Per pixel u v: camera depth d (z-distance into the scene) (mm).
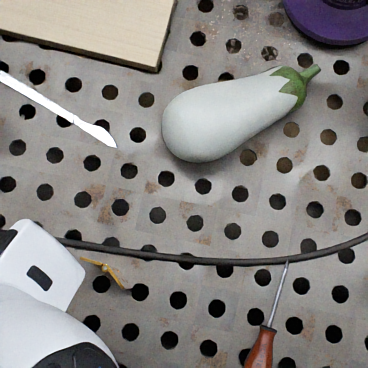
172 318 695
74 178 723
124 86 745
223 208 719
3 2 742
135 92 743
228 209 718
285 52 755
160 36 736
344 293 800
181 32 758
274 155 731
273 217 717
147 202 719
